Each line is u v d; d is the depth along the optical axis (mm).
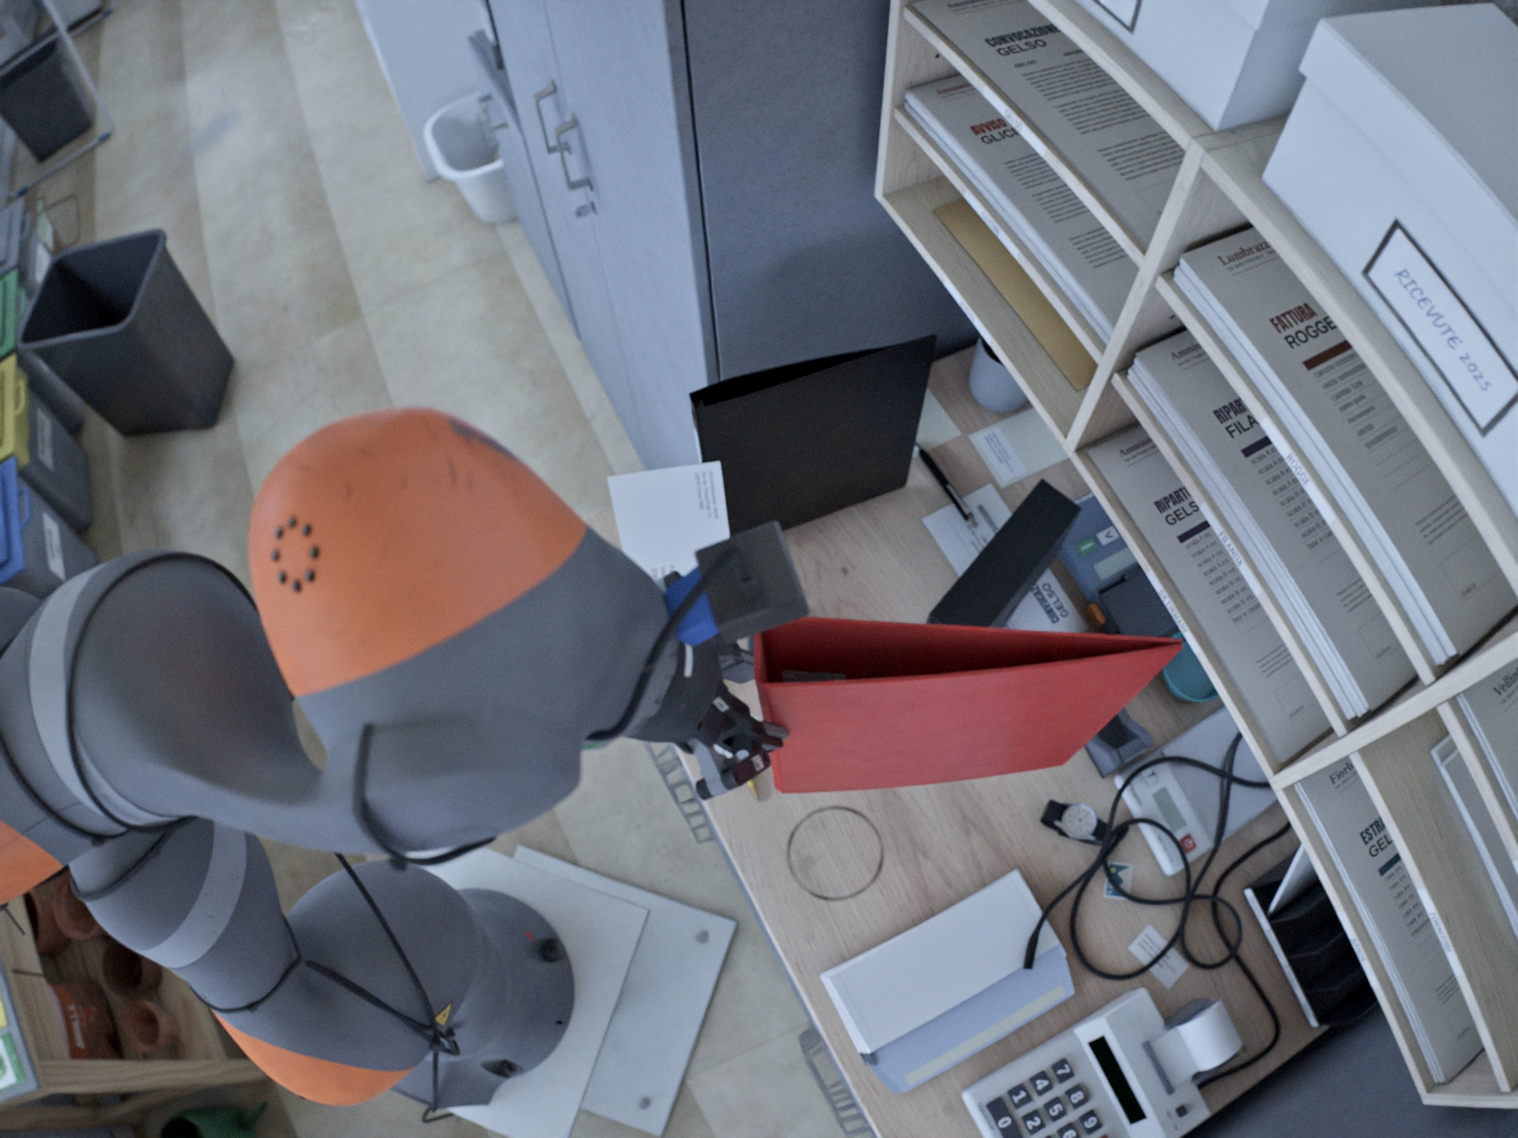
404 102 2293
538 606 367
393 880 802
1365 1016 962
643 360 1499
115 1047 1530
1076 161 635
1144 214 617
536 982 1064
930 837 1072
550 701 373
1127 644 574
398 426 351
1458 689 473
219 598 448
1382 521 508
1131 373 699
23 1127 1275
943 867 1059
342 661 346
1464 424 420
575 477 2215
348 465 341
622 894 1877
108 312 2167
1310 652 625
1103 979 1006
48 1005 1163
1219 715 1081
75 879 583
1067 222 738
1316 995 973
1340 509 537
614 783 1970
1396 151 375
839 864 1064
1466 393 409
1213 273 572
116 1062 1256
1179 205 539
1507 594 489
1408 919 645
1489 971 534
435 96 2328
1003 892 1031
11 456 1832
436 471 350
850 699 595
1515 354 366
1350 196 426
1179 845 1025
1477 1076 563
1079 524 1163
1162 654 570
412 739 345
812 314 1110
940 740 707
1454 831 574
